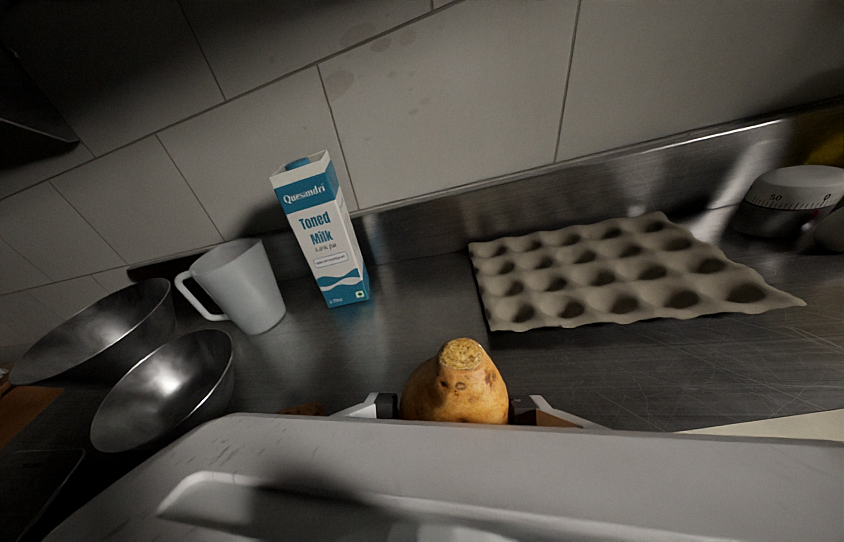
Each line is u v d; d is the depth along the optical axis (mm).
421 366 130
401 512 61
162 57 380
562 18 301
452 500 59
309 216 358
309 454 82
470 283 406
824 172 281
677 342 258
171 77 394
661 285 291
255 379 386
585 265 341
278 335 448
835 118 301
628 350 266
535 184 389
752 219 317
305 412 273
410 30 325
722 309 249
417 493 62
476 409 106
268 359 410
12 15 375
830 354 218
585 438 75
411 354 339
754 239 319
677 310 263
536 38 314
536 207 409
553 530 53
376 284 475
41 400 990
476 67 338
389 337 372
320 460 78
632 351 264
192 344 396
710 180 355
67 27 374
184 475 78
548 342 297
